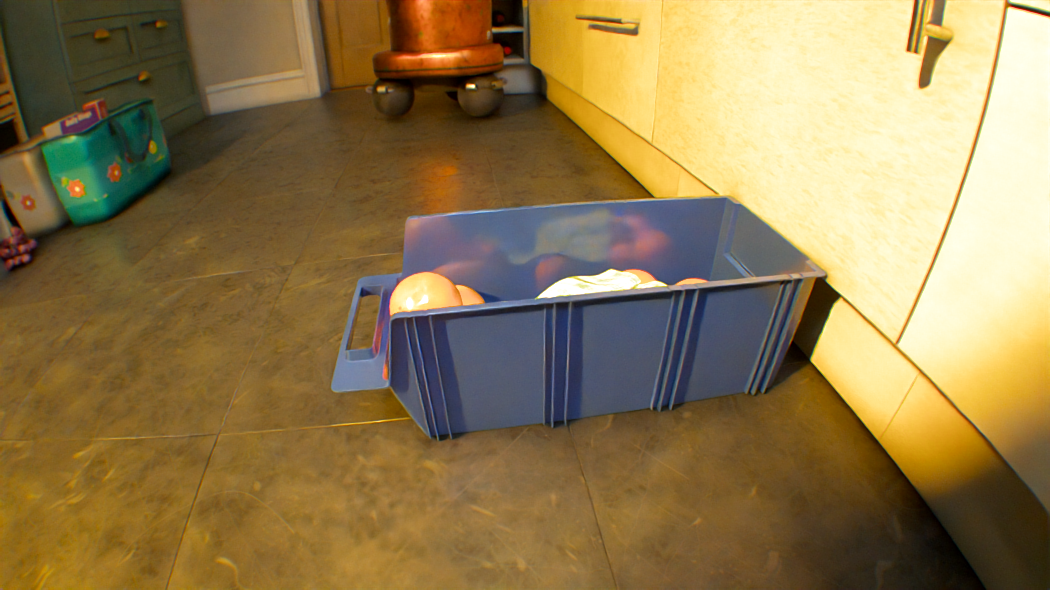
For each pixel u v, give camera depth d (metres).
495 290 0.631
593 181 1.118
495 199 1.032
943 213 0.295
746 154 0.560
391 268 0.792
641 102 0.865
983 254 0.263
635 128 0.915
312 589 0.350
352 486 0.440
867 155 0.366
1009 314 0.245
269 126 1.868
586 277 0.604
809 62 0.416
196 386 0.553
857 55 0.351
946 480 0.356
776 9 0.444
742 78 0.538
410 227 0.566
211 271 0.807
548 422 0.507
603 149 1.344
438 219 0.566
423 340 0.419
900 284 0.349
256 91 2.330
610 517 0.411
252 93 2.331
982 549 0.303
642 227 0.611
